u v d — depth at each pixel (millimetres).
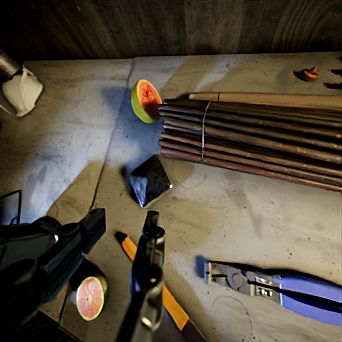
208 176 258
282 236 214
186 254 238
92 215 114
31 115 419
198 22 268
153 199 251
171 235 250
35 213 335
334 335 179
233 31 268
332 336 179
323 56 258
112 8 281
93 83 388
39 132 395
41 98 426
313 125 163
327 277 192
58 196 331
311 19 227
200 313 216
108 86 373
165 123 201
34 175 363
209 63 311
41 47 422
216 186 251
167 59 341
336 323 169
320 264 197
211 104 193
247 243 222
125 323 51
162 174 255
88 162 333
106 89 372
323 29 234
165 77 331
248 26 255
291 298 186
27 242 246
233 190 243
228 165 198
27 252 248
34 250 258
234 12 242
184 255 239
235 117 174
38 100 427
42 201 339
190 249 238
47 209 330
